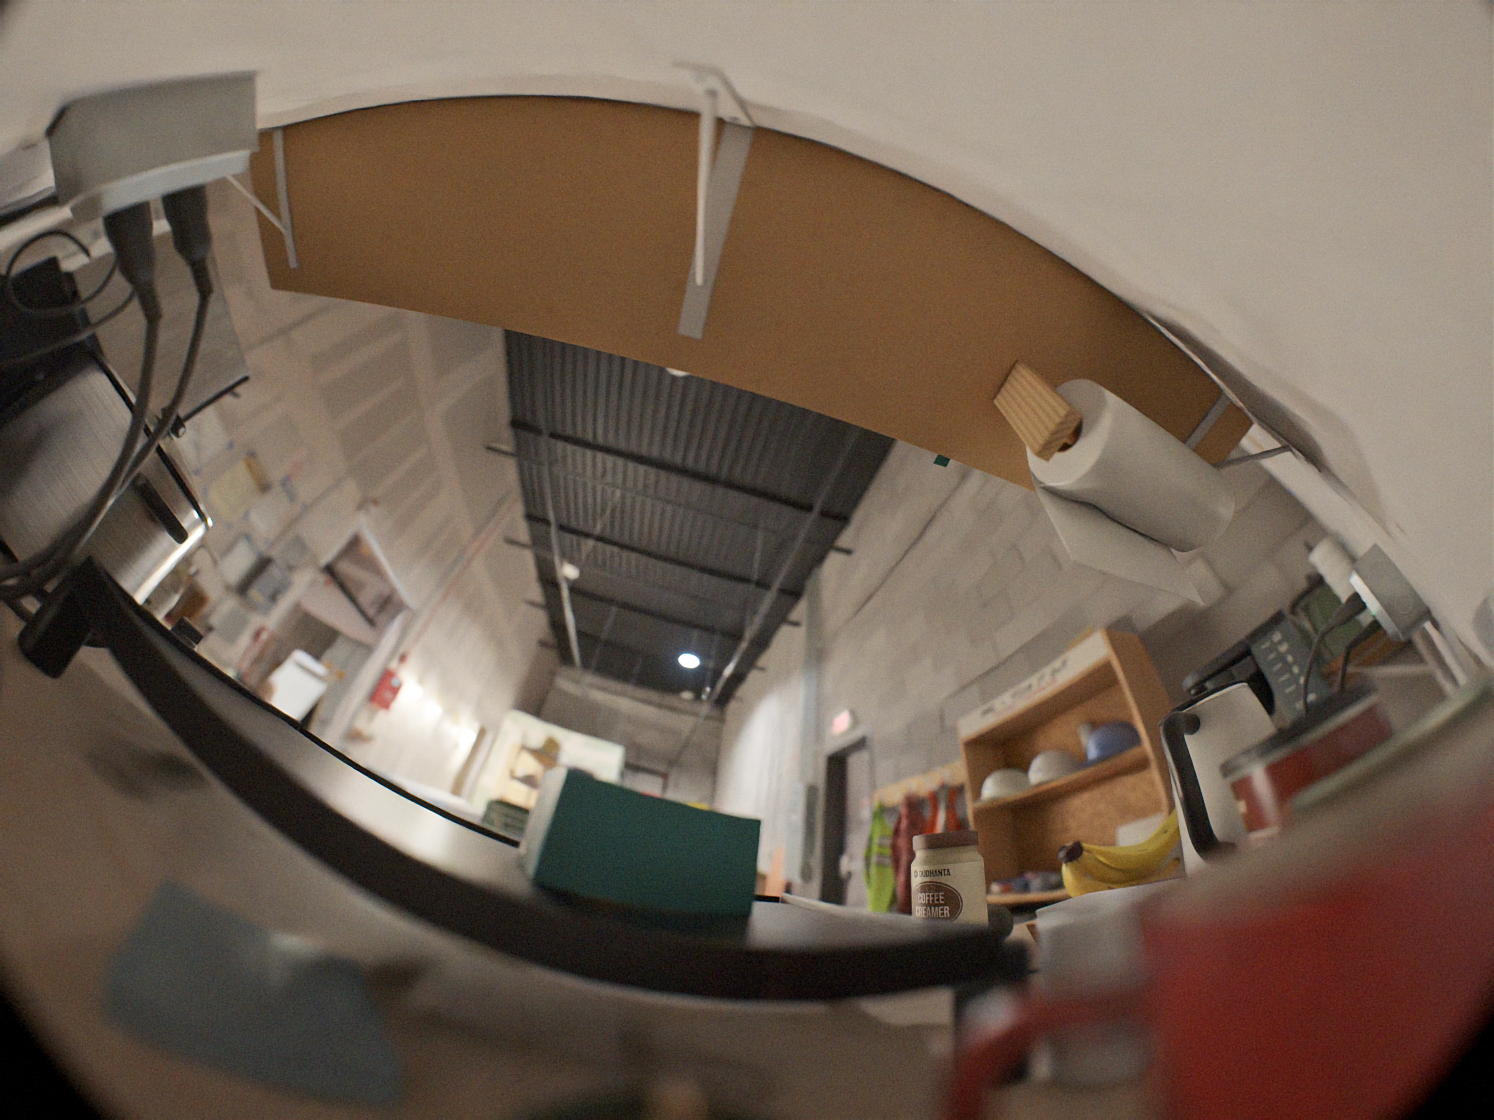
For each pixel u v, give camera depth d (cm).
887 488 434.7
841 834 302.8
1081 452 26.6
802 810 332.4
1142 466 24.8
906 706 268.5
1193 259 8.9
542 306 34.9
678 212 28.7
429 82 14.9
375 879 6.3
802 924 15.4
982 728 156.9
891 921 14.4
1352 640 15.7
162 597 21.2
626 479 532.5
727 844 19.4
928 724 235.4
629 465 516.1
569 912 8.1
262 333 131.9
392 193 26.4
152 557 13.6
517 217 29.1
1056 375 33.1
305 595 513.8
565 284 33.4
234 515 137.0
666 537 592.9
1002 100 7.2
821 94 12.8
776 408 435.4
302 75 7.5
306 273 31.3
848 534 519.0
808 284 31.8
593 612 782.4
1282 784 7.3
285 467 174.2
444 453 364.7
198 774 9.3
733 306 33.8
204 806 7.3
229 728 6.5
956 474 301.5
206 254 9.0
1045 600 177.0
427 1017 5.2
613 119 23.7
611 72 14.7
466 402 379.6
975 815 137.9
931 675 253.7
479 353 374.7
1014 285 28.7
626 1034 9.0
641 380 432.2
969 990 8.5
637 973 7.1
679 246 30.6
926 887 27.8
